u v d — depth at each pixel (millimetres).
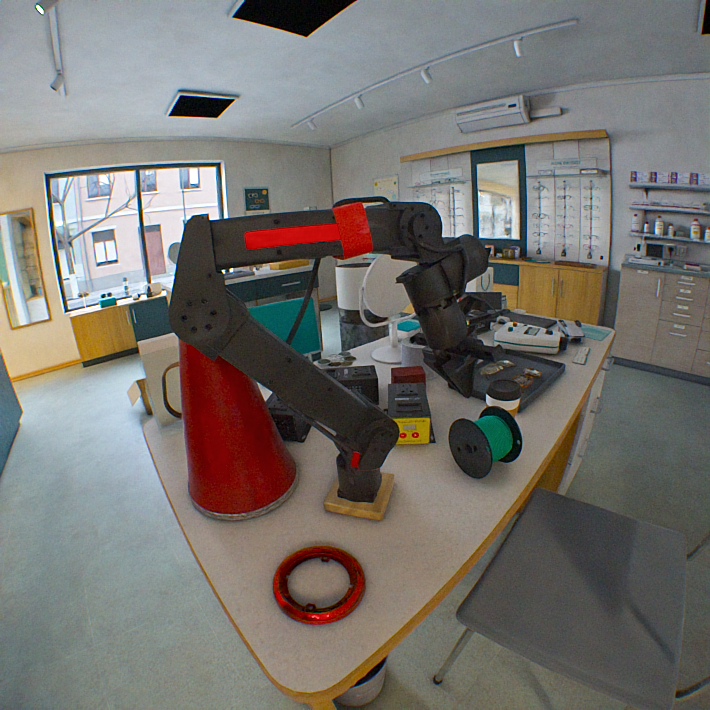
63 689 432
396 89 2811
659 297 2026
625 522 576
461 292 404
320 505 450
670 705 203
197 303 273
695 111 1624
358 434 403
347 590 311
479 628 439
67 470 1414
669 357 2040
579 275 2523
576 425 952
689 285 1823
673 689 222
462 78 2497
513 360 906
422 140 3769
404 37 1843
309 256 325
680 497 1014
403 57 2150
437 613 815
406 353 843
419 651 696
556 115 2530
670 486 1093
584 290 2519
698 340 1842
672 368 2031
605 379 2212
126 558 960
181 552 1038
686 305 1869
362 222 334
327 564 348
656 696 224
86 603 729
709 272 1705
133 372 2867
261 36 1698
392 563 346
